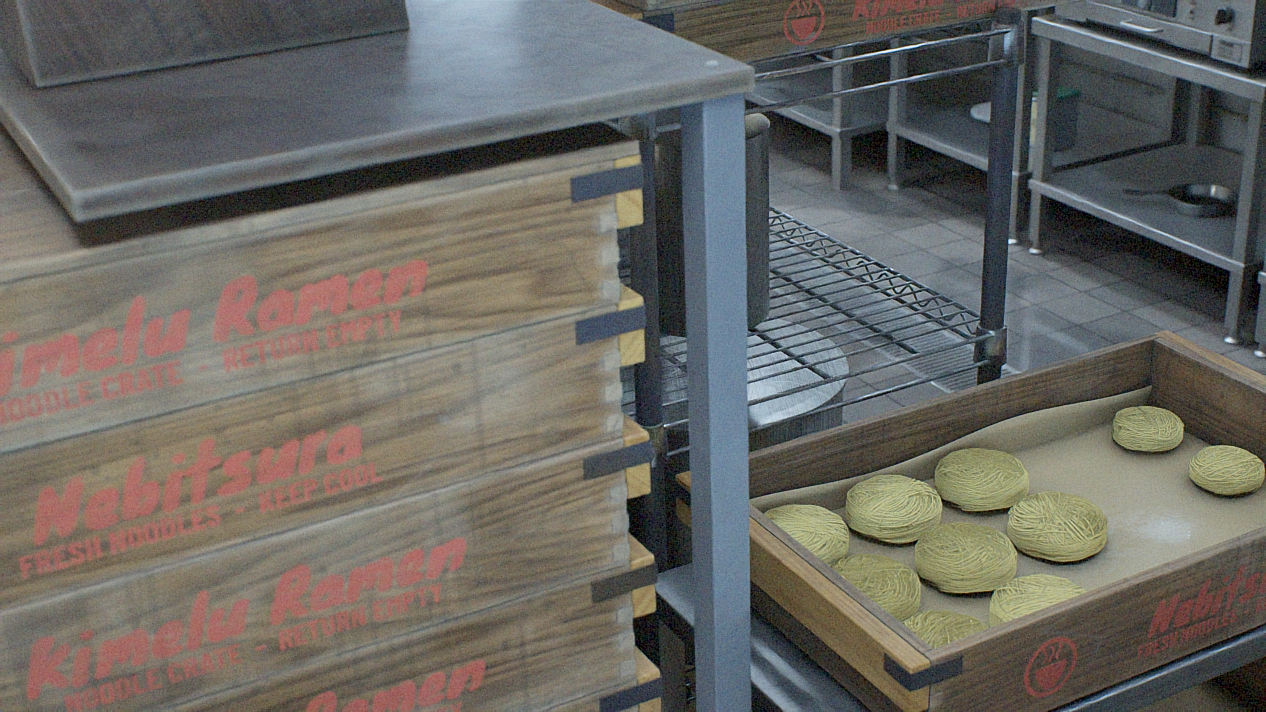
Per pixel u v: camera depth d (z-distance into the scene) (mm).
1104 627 1416
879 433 1706
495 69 1078
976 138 4779
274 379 994
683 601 1603
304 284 982
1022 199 4535
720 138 1075
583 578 1155
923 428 1733
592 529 1142
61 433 944
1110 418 1854
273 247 965
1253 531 1483
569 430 1109
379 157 963
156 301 943
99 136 978
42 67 1075
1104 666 1435
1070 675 1417
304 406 1011
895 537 1628
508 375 1072
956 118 4955
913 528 1627
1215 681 1883
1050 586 1490
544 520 1121
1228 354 3919
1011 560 1550
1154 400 1870
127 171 918
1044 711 1417
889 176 5010
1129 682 1464
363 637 1086
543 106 1002
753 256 1783
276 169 936
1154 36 3949
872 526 1628
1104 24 4103
